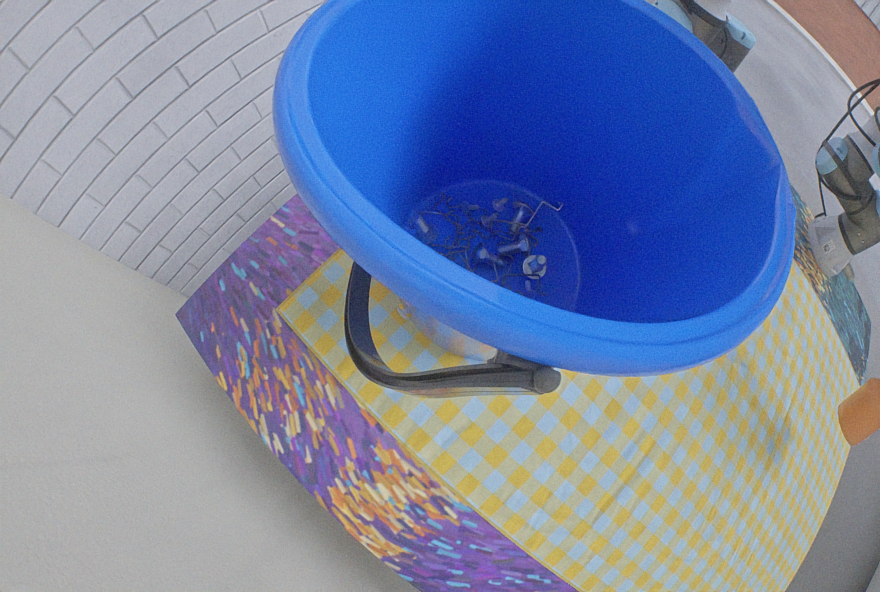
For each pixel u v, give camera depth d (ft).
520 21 0.646
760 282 0.285
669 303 0.510
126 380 1.476
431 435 1.069
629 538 0.905
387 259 0.298
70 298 1.397
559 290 1.160
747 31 0.842
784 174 0.339
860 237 0.777
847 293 1.077
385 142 0.840
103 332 1.547
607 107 0.753
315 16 0.426
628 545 0.897
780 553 0.713
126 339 1.750
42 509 0.502
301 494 2.187
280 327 1.194
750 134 0.397
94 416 1.058
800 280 1.132
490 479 1.018
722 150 0.476
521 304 0.292
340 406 1.110
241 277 1.256
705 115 0.492
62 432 0.815
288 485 2.156
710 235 0.501
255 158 2.916
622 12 0.504
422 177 1.153
